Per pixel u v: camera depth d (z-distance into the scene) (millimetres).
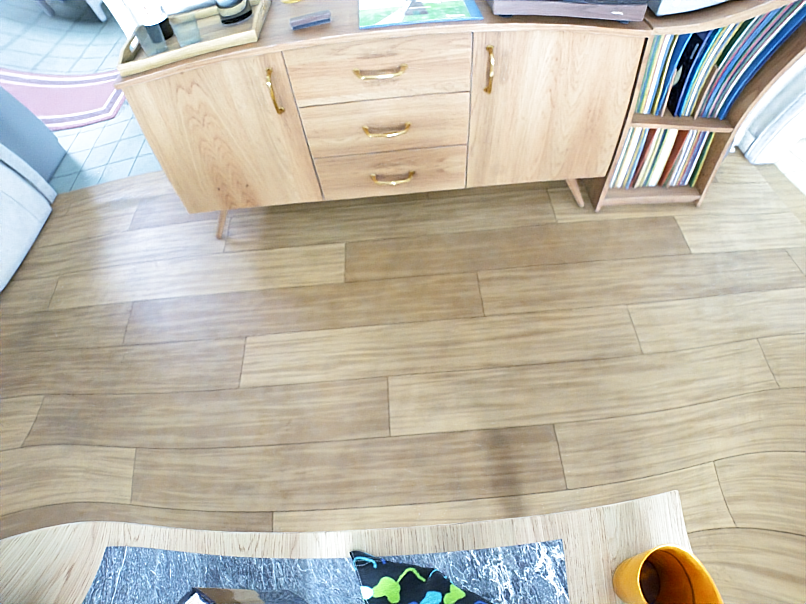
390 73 1166
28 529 1227
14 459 1342
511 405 1355
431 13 1116
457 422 1339
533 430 1311
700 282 1540
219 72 1154
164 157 1376
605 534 496
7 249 1772
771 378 1318
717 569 1056
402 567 479
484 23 1084
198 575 494
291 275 1674
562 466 1251
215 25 1208
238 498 1258
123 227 1883
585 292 1550
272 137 1355
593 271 1595
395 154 1437
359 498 1242
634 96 1297
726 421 1262
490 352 1453
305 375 1453
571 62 1188
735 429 1244
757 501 1132
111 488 1275
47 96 2644
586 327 1478
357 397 1401
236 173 1461
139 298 1666
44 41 3049
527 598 465
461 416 1348
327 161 1445
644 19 1117
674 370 1374
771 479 1159
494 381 1400
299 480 1278
